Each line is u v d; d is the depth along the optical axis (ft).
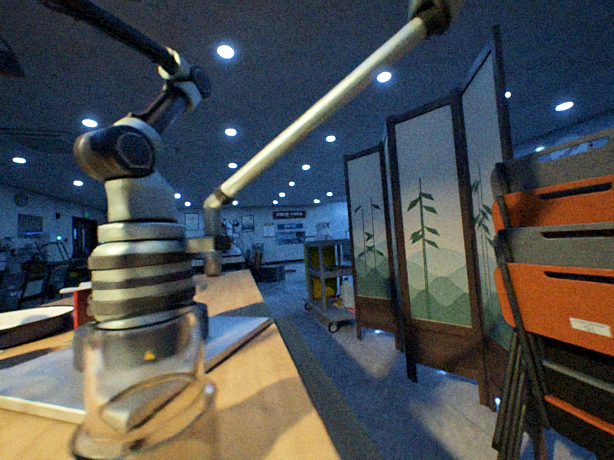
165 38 6.335
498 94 3.077
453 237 4.443
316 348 6.803
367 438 1.884
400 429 3.771
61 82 7.649
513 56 7.943
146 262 1.120
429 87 9.314
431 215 4.692
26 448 0.692
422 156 4.790
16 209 17.837
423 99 10.124
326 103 1.084
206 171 17.572
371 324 6.887
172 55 1.514
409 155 4.961
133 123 1.227
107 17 1.165
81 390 0.887
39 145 11.479
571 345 2.036
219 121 10.714
